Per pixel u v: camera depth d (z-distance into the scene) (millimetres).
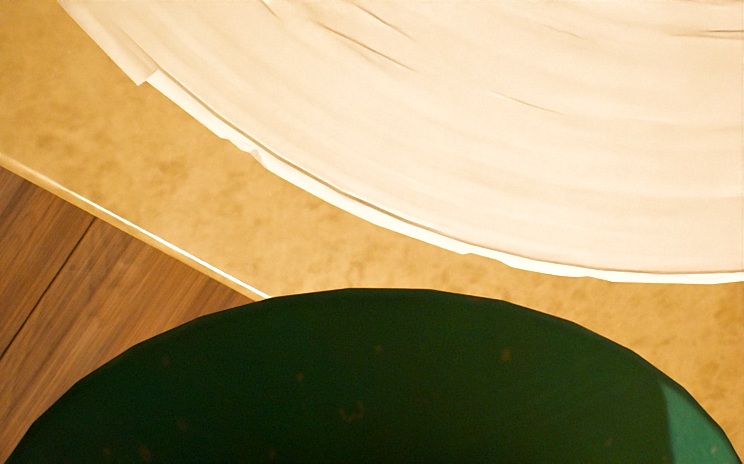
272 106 122
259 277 435
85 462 70
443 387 68
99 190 417
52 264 1355
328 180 125
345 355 68
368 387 68
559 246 132
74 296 1368
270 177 427
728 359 479
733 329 477
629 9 127
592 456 70
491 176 129
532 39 126
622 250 133
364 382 68
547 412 69
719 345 477
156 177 419
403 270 445
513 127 128
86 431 70
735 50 130
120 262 1369
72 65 405
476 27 124
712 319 474
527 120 128
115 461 70
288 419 68
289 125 123
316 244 436
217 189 424
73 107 408
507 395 69
